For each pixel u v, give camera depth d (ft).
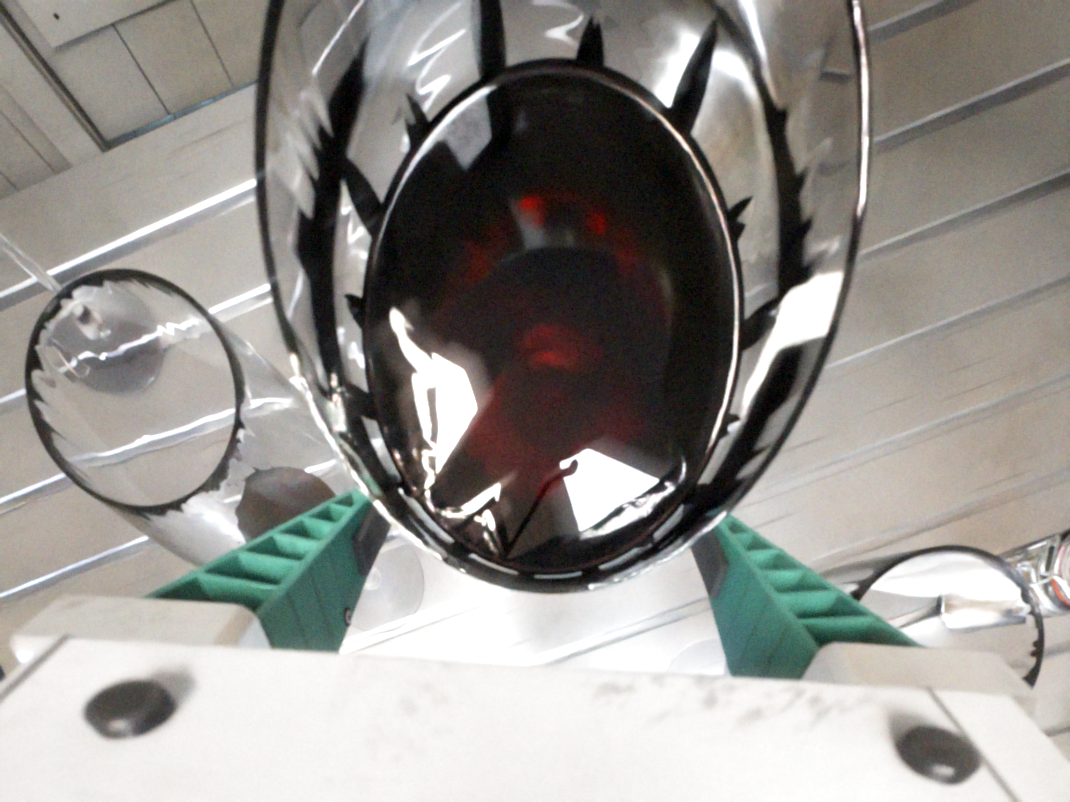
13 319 1.130
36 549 1.205
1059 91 1.033
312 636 0.270
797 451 1.145
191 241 1.100
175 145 1.073
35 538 1.201
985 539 1.167
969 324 1.135
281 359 1.133
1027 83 1.044
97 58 2.832
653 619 1.244
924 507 1.159
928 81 1.034
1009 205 1.099
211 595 0.251
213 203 1.093
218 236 1.098
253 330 1.125
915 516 1.162
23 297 1.142
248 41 2.945
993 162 1.054
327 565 0.285
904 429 1.134
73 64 2.826
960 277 1.087
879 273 1.088
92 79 2.903
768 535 1.173
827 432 1.138
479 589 1.203
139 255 1.106
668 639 1.213
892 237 1.078
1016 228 1.072
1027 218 1.068
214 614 0.199
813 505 1.162
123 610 0.197
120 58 2.858
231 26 2.869
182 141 1.072
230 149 1.073
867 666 0.202
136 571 1.209
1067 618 1.191
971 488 1.151
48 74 2.803
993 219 1.070
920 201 1.067
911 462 1.145
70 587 1.217
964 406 1.125
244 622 0.202
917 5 1.015
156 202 1.090
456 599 1.208
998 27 1.019
